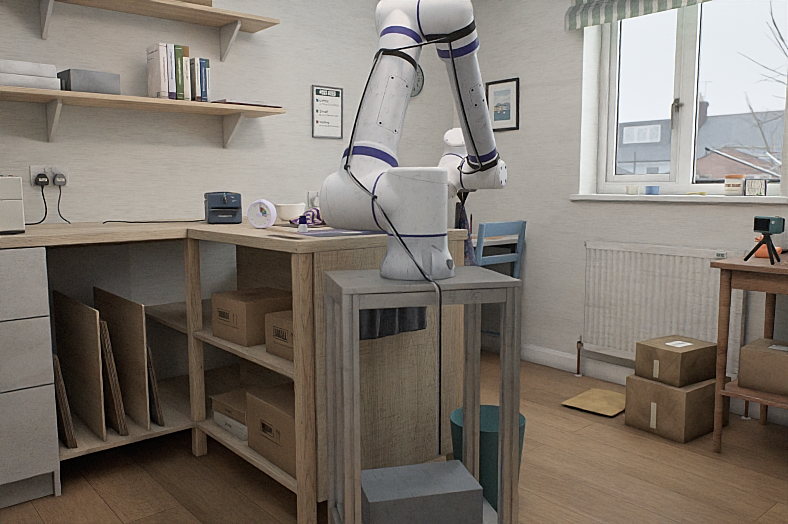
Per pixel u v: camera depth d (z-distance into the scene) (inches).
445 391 90.40
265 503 85.92
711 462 97.92
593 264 136.39
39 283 83.79
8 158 104.29
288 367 79.12
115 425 95.82
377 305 61.29
